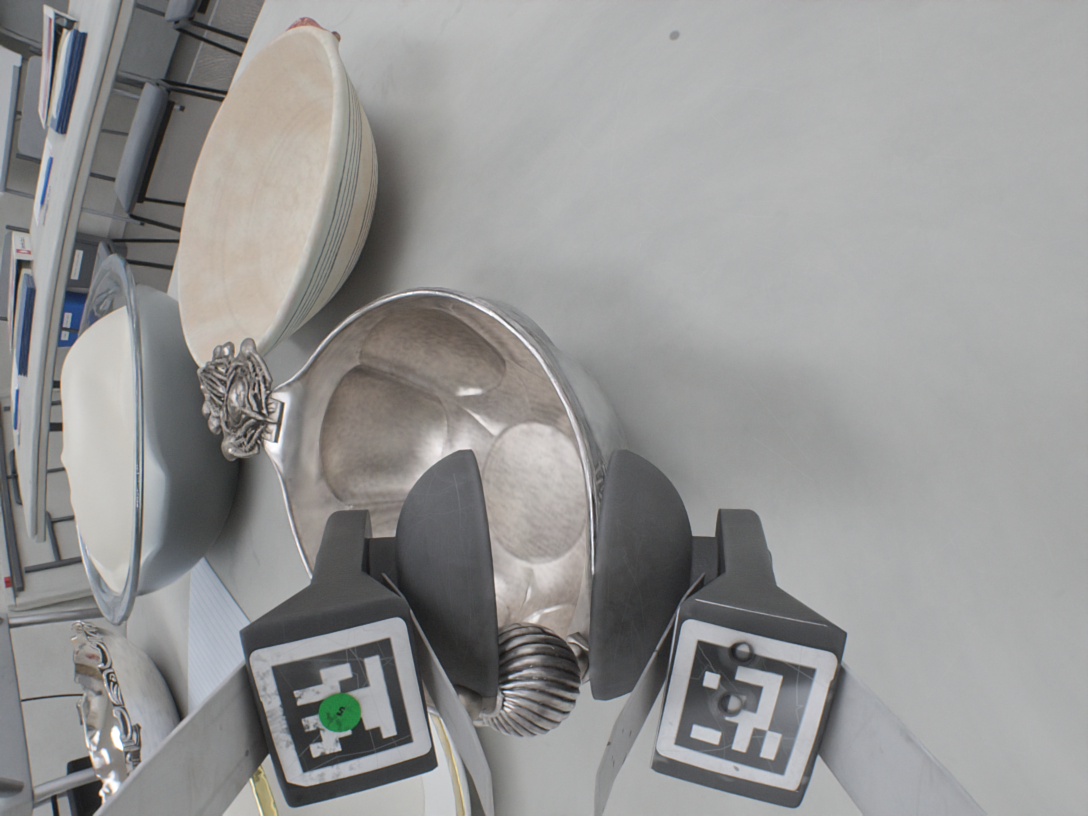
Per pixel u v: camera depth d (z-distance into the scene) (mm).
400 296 160
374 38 274
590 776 188
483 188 222
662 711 71
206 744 53
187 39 2598
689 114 170
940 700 124
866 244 140
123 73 2425
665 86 175
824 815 139
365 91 275
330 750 65
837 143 143
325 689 65
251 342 192
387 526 206
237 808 210
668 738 71
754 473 159
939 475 128
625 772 179
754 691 65
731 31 160
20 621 1067
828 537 146
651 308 179
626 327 184
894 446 136
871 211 138
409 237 247
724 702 67
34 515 1228
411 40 255
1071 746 105
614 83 186
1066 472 109
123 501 270
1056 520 110
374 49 273
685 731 69
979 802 115
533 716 92
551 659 94
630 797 178
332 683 66
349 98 200
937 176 127
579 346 194
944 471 128
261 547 325
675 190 174
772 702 64
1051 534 110
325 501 197
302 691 64
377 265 260
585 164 194
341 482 202
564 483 185
